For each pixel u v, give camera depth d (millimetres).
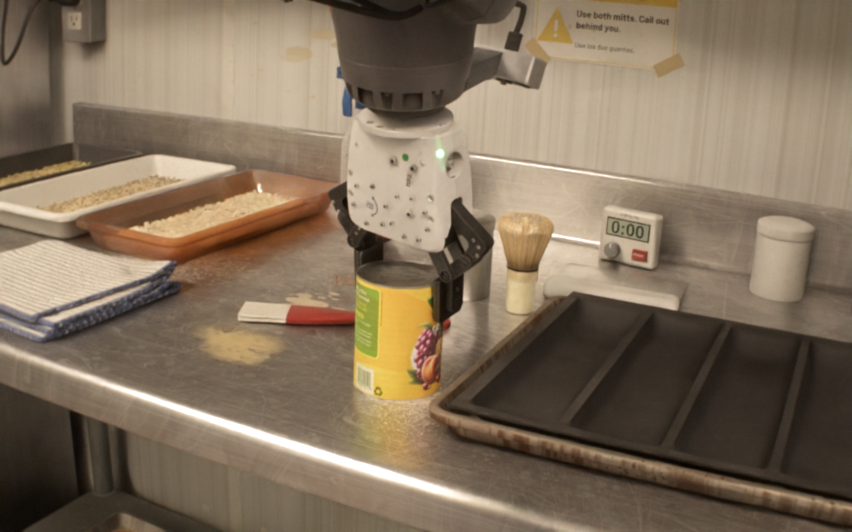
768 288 1132
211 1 1545
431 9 666
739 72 1213
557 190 1320
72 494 1929
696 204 1239
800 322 1062
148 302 1016
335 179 1473
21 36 1534
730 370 897
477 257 766
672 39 1240
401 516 711
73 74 1721
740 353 934
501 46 1348
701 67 1233
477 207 1380
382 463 719
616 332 983
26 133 1669
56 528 1720
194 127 1568
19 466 1780
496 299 1088
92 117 1667
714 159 1255
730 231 1228
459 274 784
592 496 685
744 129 1228
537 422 724
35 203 1332
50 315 916
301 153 1488
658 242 1218
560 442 710
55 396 857
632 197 1275
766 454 725
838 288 1180
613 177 1280
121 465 1918
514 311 1042
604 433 767
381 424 780
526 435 720
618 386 842
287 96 1524
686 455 681
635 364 894
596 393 792
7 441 1743
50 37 1727
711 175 1262
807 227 1116
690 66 1239
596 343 962
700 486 683
